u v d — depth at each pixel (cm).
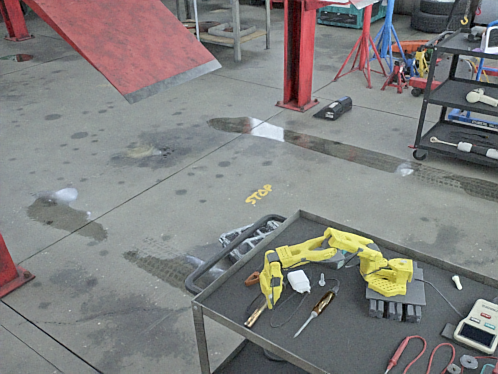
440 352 110.3
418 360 108.6
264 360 151.2
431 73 310.2
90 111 444.1
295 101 448.9
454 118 388.6
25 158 369.3
